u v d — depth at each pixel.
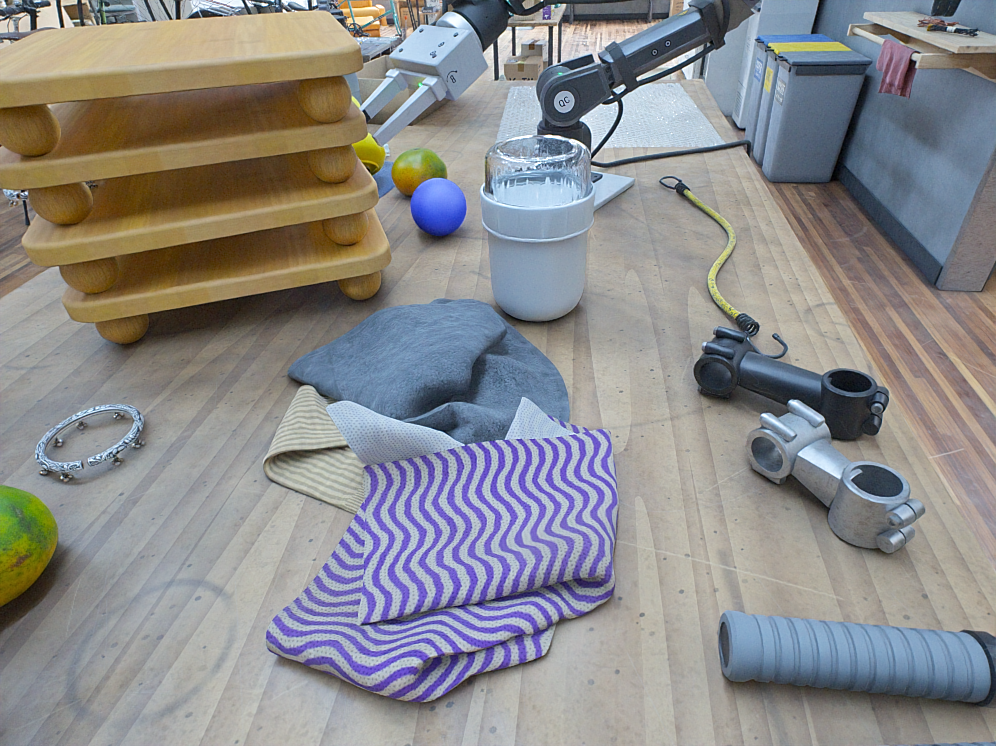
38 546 0.361
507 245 0.551
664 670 0.321
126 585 0.374
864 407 0.438
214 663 0.332
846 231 2.805
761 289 0.645
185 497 0.431
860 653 0.293
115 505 0.427
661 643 0.333
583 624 0.343
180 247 0.630
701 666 0.322
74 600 0.366
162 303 0.560
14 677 0.329
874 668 0.292
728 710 0.304
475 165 1.012
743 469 0.436
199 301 0.569
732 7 0.740
